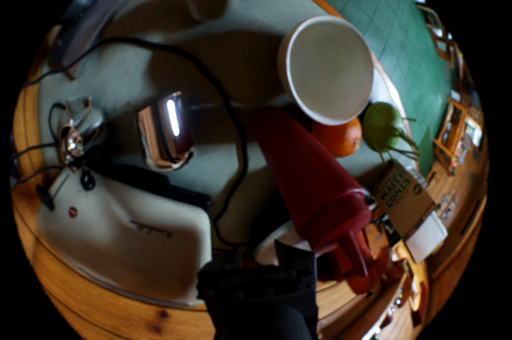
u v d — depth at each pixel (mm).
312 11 127
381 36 746
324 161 101
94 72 115
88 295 108
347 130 167
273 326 50
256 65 172
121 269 98
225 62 164
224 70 170
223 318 72
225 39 146
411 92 1143
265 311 66
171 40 132
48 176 158
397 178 310
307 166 102
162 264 133
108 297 150
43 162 130
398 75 1006
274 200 320
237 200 301
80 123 106
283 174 117
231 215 325
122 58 123
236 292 77
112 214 137
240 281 84
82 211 107
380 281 587
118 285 89
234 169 258
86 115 118
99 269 81
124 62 128
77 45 63
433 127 1687
